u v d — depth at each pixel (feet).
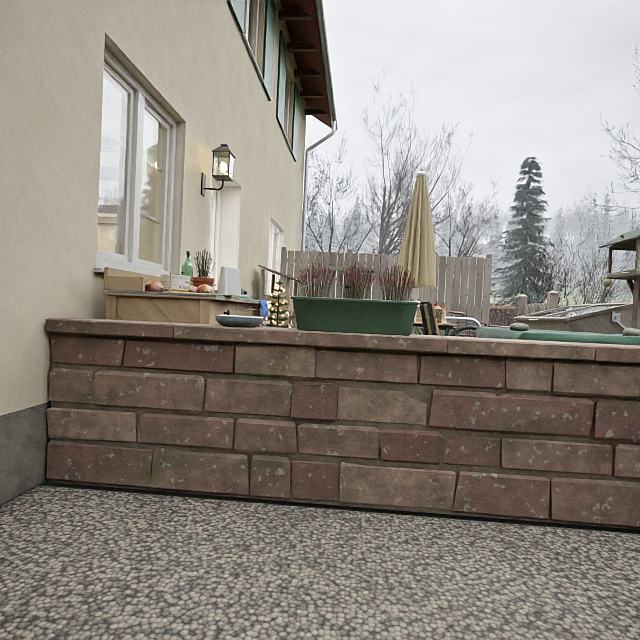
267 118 20.361
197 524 5.668
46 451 6.722
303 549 5.190
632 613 4.309
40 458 6.600
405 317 6.266
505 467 6.132
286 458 6.377
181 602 4.164
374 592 4.448
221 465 6.418
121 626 3.819
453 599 4.396
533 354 5.982
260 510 6.145
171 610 4.048
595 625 4.112
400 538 5.552
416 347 6.102
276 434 6.358
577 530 5.990
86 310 7.541
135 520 5.697
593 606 4.389
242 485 6.410
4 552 4.845
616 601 4.485
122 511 5.926
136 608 4.053
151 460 6.539
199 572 4.647
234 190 16.569
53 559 4.757
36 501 6.102
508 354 6.009
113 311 7.433
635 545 5.653
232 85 14.948
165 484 6.490
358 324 6.305
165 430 6.495
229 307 8.515
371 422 6.299
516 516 6.126
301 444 6.358
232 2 14.159
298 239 32.033
